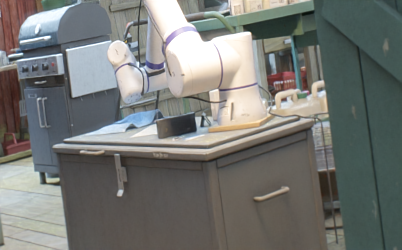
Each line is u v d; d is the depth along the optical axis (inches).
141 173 136.68
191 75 129.16
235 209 124.45
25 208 239.15
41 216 224.70
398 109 73.78
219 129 133.04
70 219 157.43
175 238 130.81
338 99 78.83
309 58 294.34
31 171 302.92
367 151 76.79
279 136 129.84
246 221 125.41
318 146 160.88
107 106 259.82
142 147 136.98
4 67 339.44
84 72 254.79
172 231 131.28
